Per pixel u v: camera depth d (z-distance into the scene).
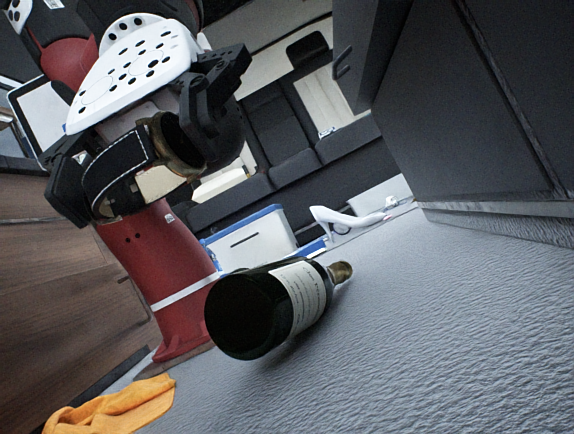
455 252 0.575
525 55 0.296
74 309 0.903
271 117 2.736
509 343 0.280
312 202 2.288
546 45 0.269
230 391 0.472
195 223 2.315
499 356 0.271
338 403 0.317
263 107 2.760
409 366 0.318
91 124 0.310
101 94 0.318
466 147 0.492
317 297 0.530
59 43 0.559
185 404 0.509
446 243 0.655
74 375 0.815
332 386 0.351
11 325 0.736
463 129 0.474
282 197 2.303
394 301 0.496
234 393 0.458
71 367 0.818
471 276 0.447
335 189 2.274
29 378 0.719
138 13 0.367
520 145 0.367
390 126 0.831
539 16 0.262
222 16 2.327
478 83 0.384
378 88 0.803
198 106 0.274
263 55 3.056
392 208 1.779
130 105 0.313
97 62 0.371
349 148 2.227
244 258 1.976
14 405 0.670
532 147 0.355
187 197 3.048
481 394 0.241
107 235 0.806
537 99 0.308
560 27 0.250
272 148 2.698
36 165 1.017
